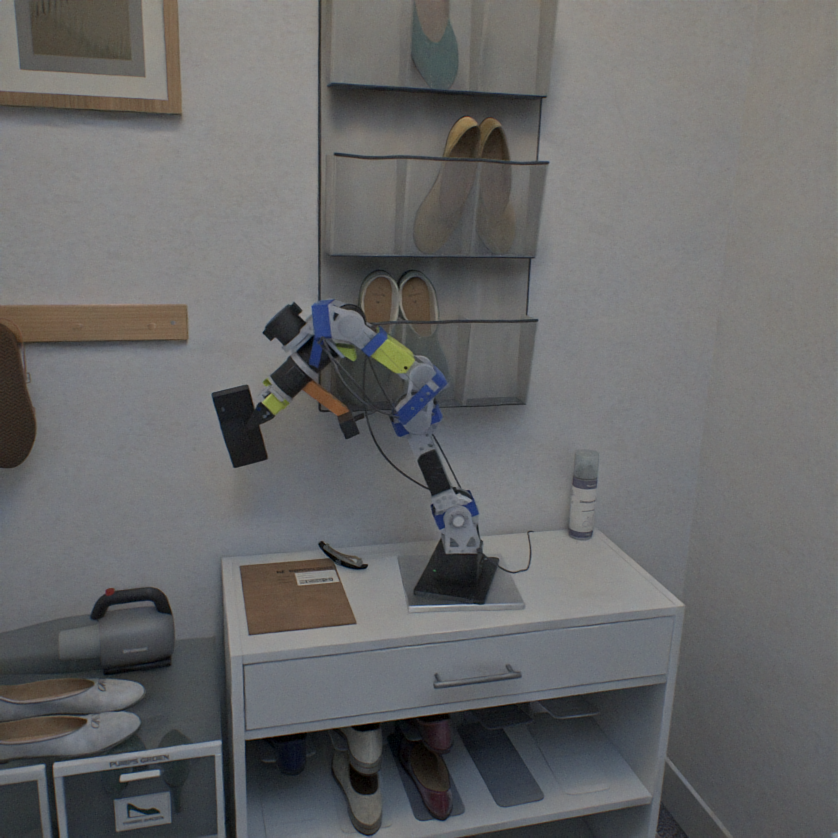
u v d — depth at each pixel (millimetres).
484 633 1421
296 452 1640
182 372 1543
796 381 1577
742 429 1738
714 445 1835
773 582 1663
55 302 1455
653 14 1593
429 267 1598
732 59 1658
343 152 1505
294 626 1392
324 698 1374
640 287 1739
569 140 1616
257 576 1559
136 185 1439
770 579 1671
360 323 1379
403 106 1510
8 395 1398
